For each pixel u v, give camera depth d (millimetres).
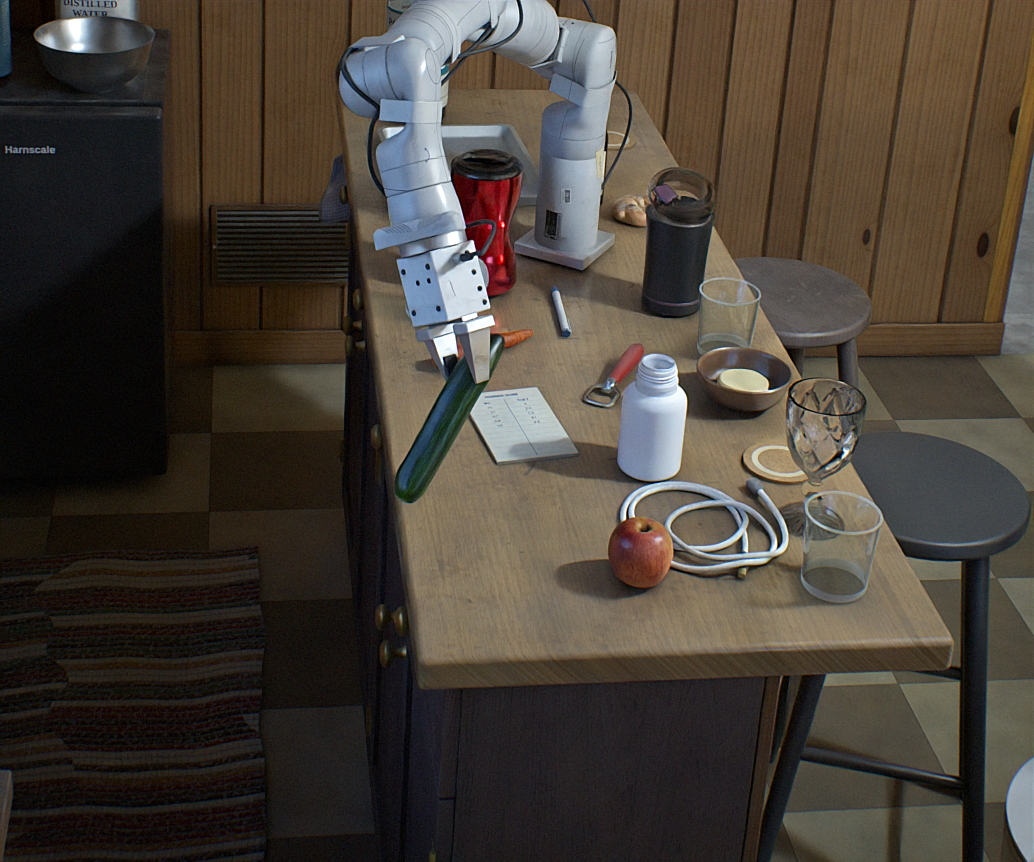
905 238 4338
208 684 3157
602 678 1833
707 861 1971
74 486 3714
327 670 3221
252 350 4205
